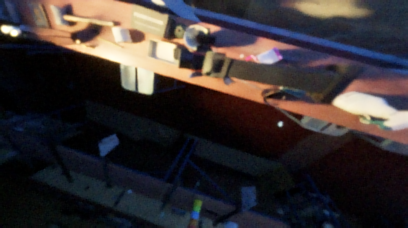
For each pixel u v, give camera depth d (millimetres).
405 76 511
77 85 2337
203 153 2600
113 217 2826
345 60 525
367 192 2222
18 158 2237
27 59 2257
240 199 3288
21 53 2211
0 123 3937
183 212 2691
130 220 2774
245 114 1908
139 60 722
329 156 1989
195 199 1549
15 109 3283
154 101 2150
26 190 4274
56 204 4141
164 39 632
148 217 2870
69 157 1685
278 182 2198
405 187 1996
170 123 2349
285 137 1975
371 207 2403
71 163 1784
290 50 546
